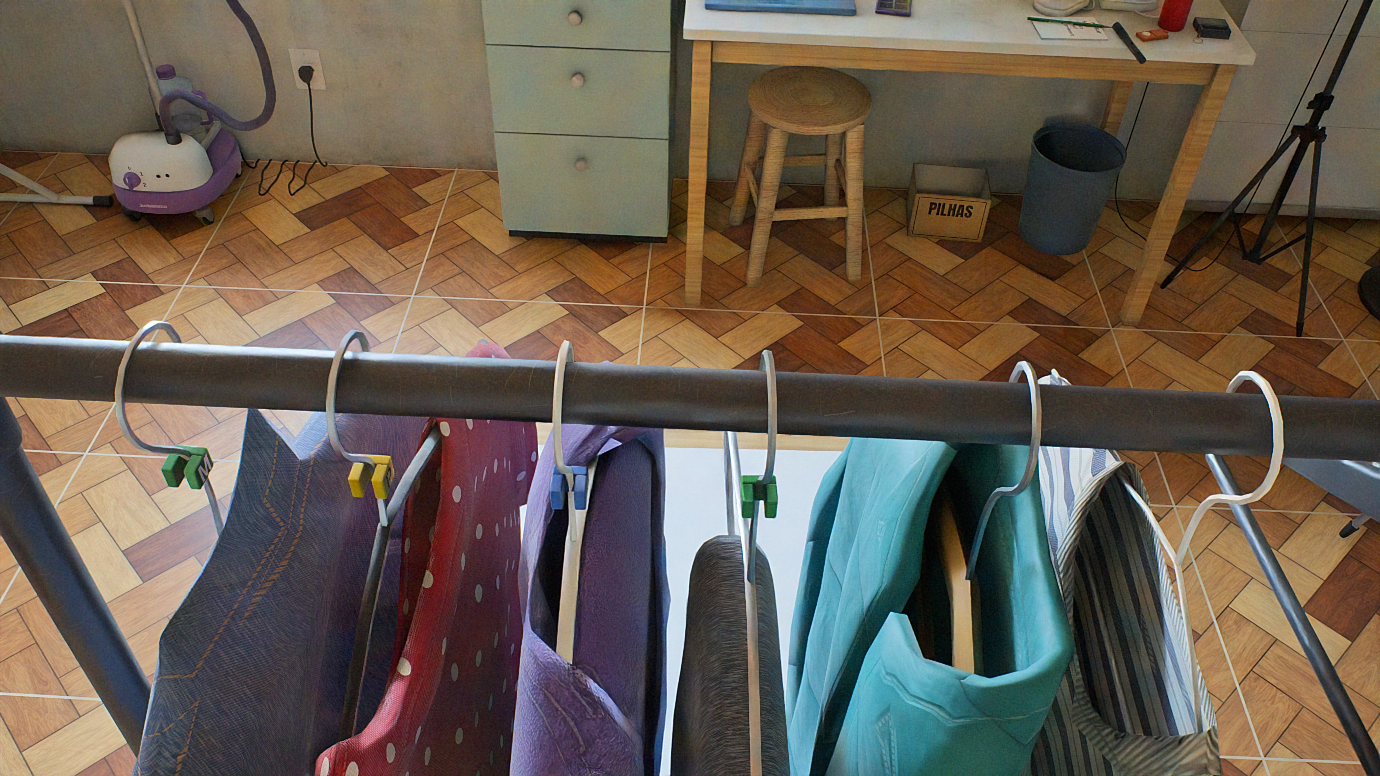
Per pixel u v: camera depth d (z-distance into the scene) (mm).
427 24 2996
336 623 716
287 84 3134
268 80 2805
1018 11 2438
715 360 2718
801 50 2395
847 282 2952
